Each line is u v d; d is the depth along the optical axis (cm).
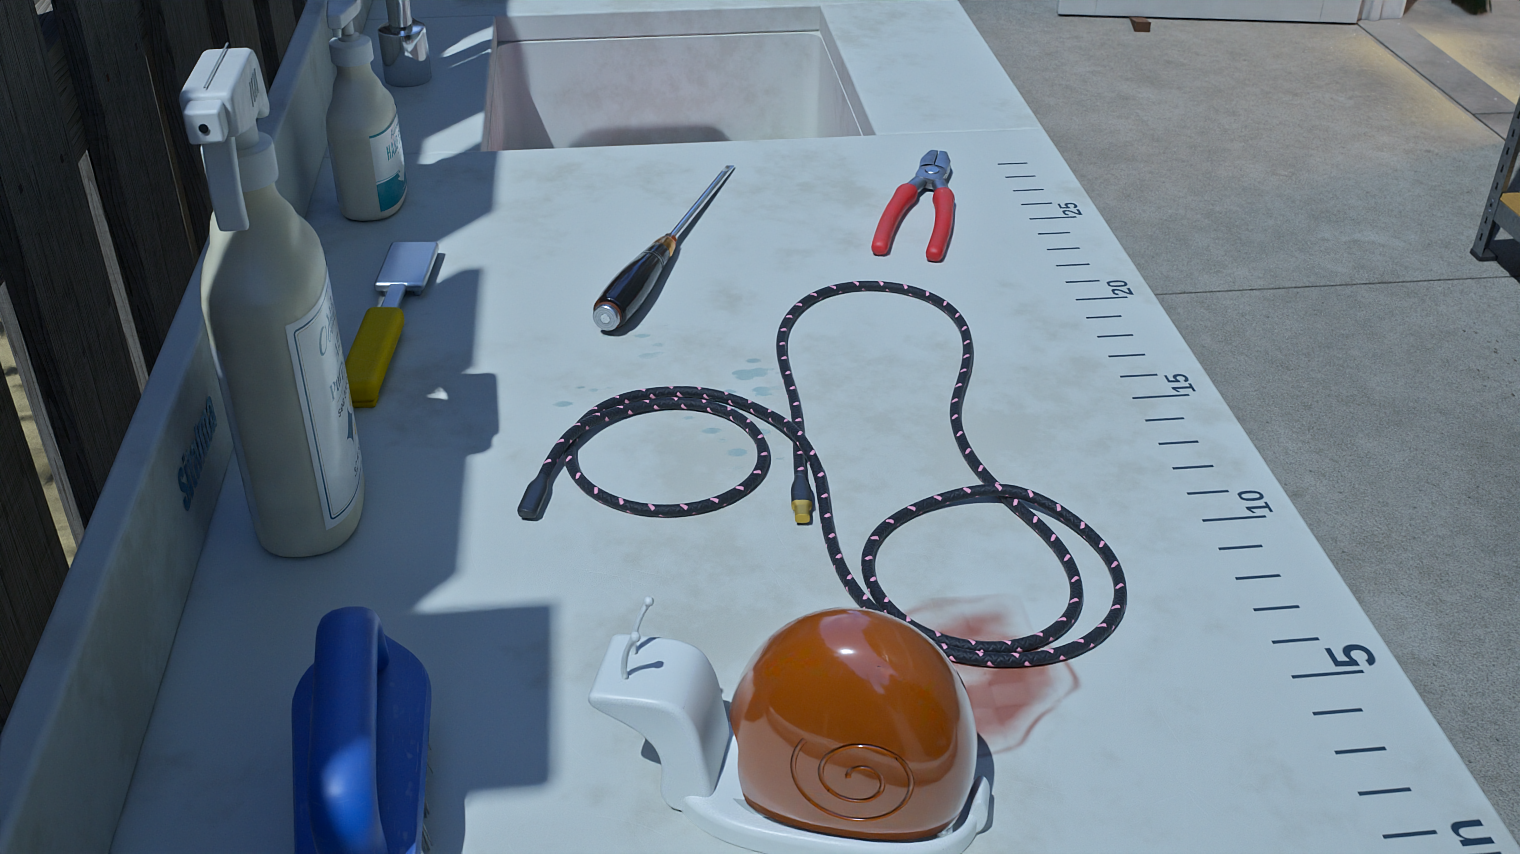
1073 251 111.3
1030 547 82.5
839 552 81.0
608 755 69.7
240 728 71.0
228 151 68.0
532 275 107.8
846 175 122.0
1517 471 243.8
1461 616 214.5
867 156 125.1
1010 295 105.7
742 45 158.4
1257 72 389.3
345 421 80.3
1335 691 73.3
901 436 91.3
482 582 79.8
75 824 60.8
